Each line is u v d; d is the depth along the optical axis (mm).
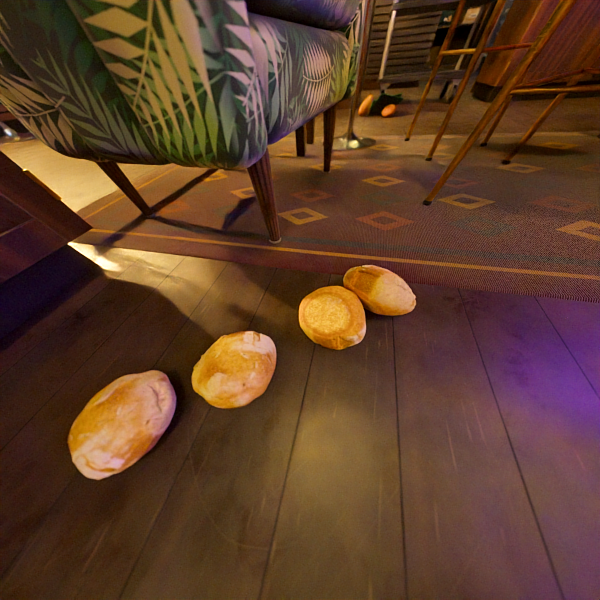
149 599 160
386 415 231
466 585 155
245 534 179
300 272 398
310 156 867
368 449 212
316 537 175
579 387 237
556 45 1153
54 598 163
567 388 237
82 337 330
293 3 239
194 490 200
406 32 1994
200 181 755
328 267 397
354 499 189
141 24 148
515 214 476
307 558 168
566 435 209
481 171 650
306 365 275
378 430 223
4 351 322
